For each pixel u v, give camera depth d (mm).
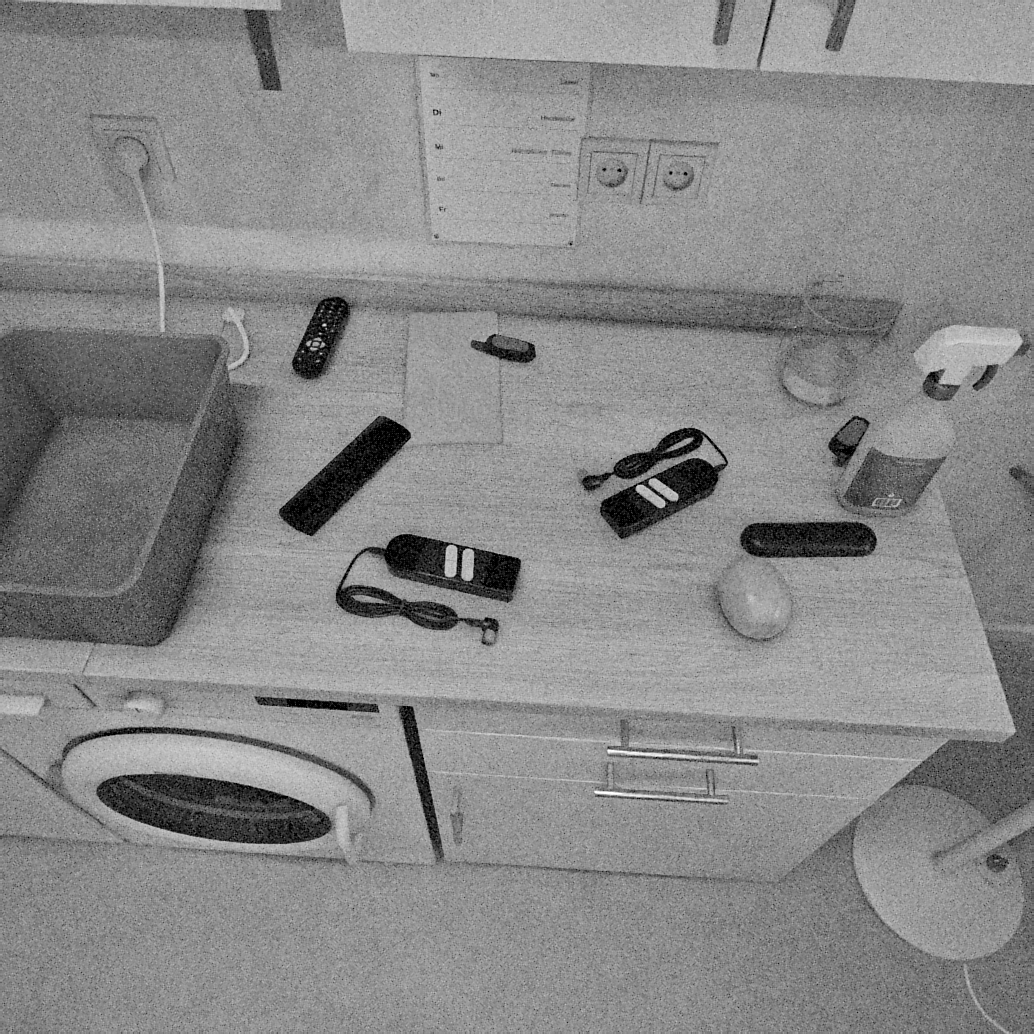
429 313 1188
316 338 1129
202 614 888
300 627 880
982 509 1536
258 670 849
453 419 1064
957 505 1531
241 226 1131
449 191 1064
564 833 1314
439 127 995
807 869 1592
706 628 888
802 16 607
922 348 810
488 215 1089
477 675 850
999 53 618
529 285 1157
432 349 1143
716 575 929
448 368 1121
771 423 1073
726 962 1492
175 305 1195
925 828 1611
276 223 1124
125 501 972
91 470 999
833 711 833
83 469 1000
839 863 1599
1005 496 1501
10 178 1090
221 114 1003
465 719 955
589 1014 1440
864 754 970
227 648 864
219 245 1159
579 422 1068
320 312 1162
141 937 1500
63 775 1132
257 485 996
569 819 1251
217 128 1017
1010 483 1471
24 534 941
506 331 1172
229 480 1000
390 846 1466
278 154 1041
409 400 1081
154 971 1467
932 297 1158
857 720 827
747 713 830
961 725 826
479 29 628
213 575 918
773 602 832
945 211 1049
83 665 850
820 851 1612
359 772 1147
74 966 1469
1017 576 1708
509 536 957
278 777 1070
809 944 1512
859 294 1049
